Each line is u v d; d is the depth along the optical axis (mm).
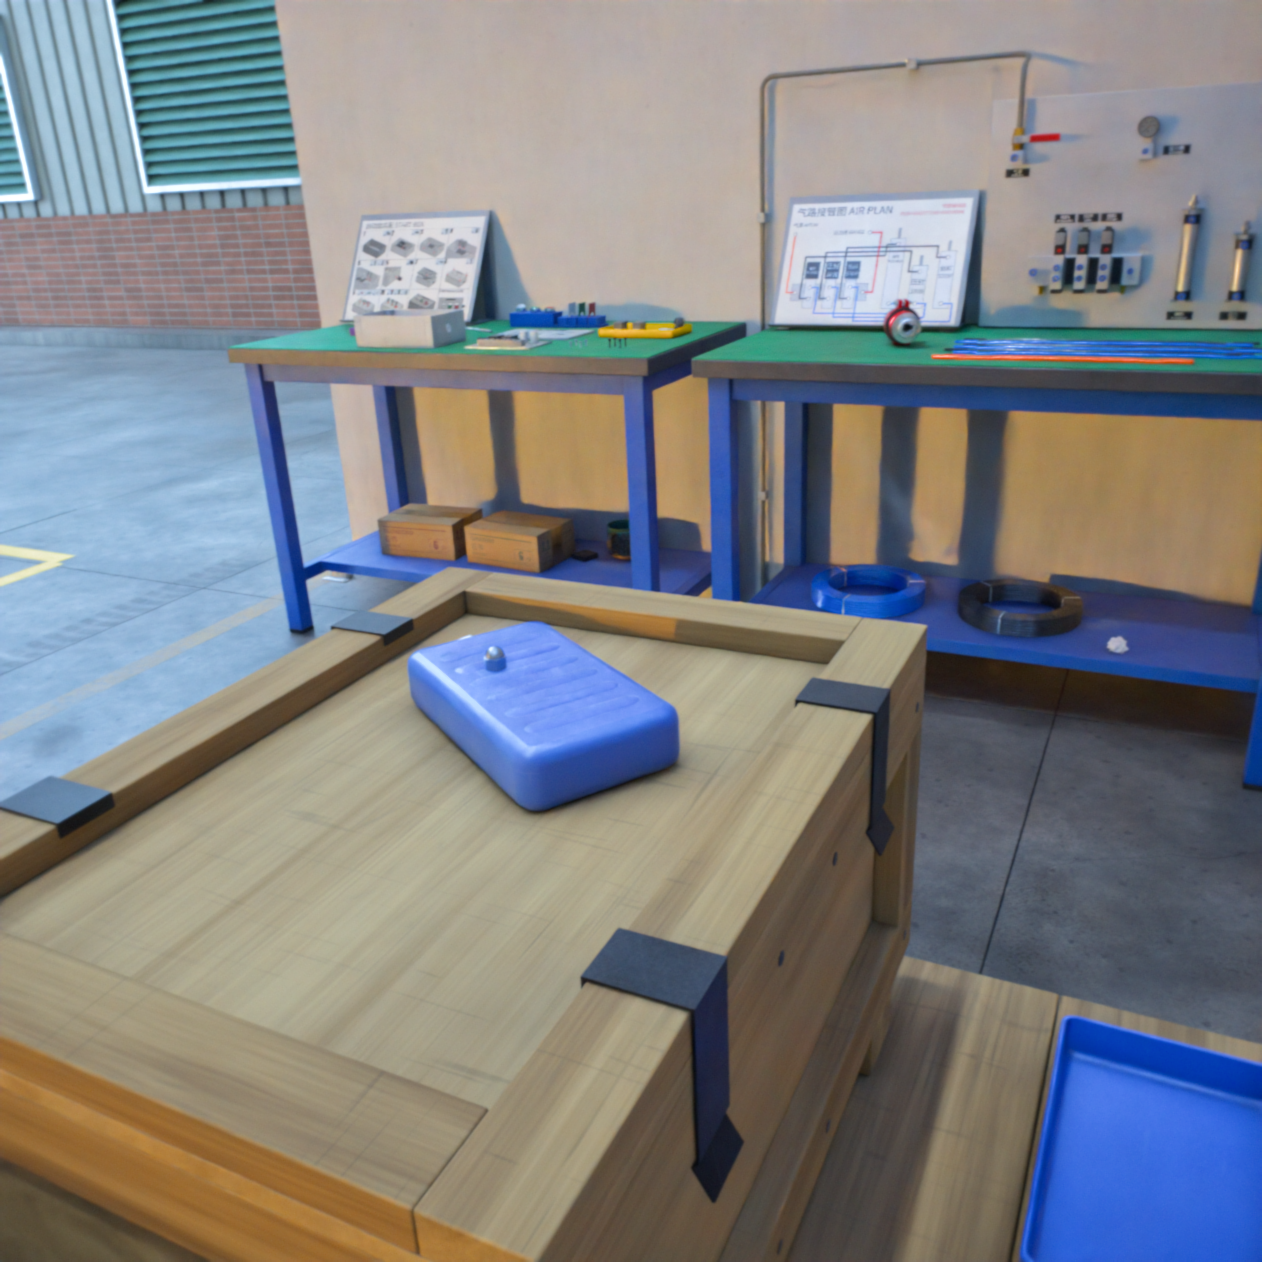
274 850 513
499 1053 386
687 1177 451
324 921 461
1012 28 2372
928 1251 582
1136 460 2564
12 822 513
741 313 2853
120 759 566
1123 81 2319
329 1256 336
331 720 638
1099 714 2471
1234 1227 583
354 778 573
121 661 3029
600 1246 329
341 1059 362
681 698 643
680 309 2922
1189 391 1932
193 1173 355
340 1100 346
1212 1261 566
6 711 2760
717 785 549
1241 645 2344
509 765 529
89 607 3452
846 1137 653
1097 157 2314
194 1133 345
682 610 725
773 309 2667
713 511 2446
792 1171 549
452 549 3119
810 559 3009
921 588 2635
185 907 475
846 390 2232
